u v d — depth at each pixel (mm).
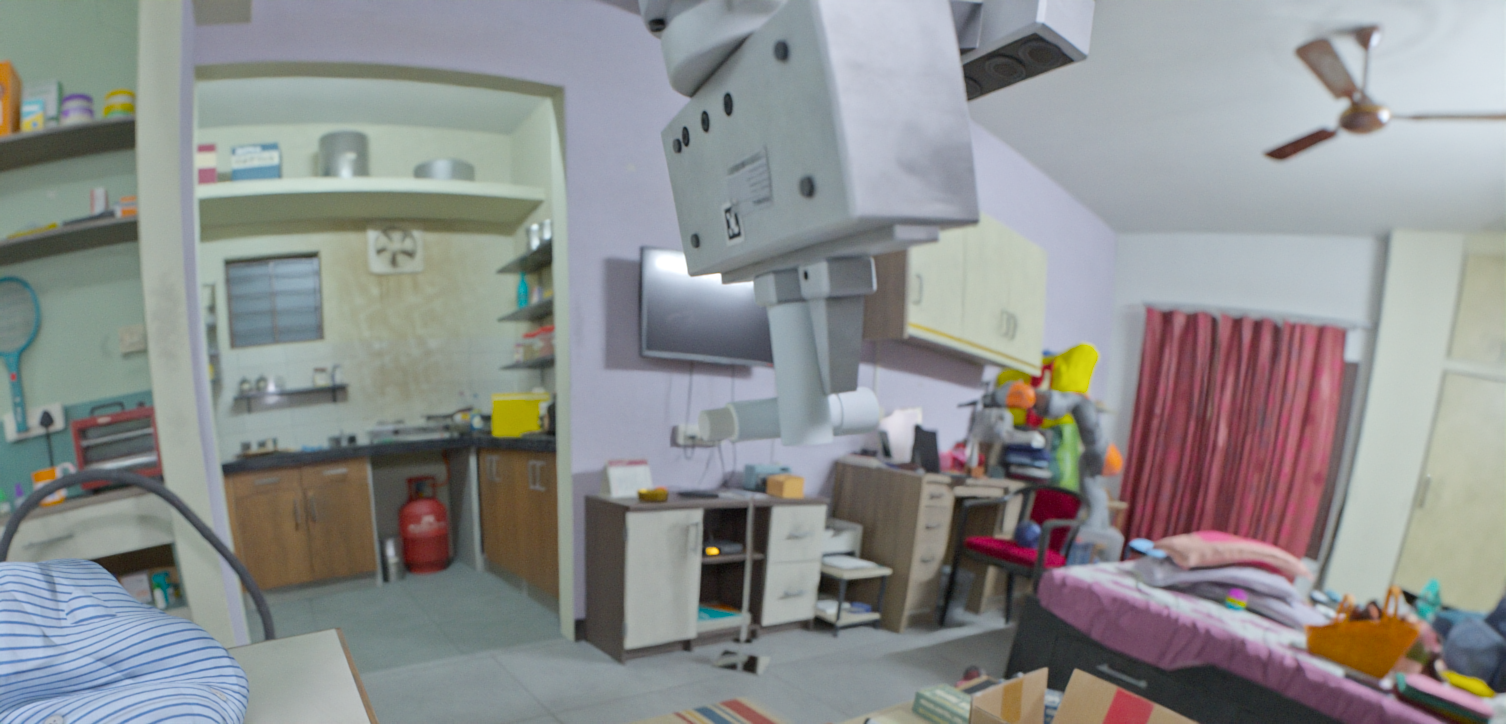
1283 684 1264
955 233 2198
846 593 3066
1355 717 1054
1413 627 1007
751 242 170
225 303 3072
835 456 2908
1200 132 1605
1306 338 2204
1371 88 800
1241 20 874
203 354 1655
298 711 421
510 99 2731
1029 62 118
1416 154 924
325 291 3277
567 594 2670
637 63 1730
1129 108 1687
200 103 2222
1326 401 2224
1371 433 1999
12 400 1410
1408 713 911
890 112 105
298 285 3295
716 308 2200
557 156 1879
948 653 2587
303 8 1251
